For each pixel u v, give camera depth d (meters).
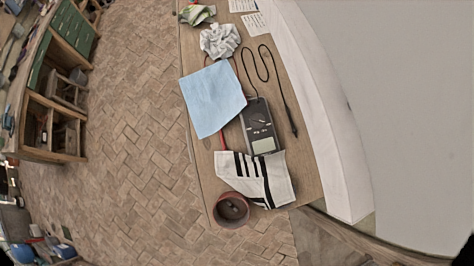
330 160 0.262
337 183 0.239
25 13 0.737
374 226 0.227
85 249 0.814
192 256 0.938
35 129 0.850
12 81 0.618
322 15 0.169
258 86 0.543
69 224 0.913
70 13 1.179
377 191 0.113
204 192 0.428
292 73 0.371
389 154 0.102
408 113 0.081
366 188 0.207
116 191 1.145
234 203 0.410
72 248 0.742
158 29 1.796
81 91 1.544
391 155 0.100
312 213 0.578
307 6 0.194
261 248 0.960
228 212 0.400
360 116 0.143
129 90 1.515
